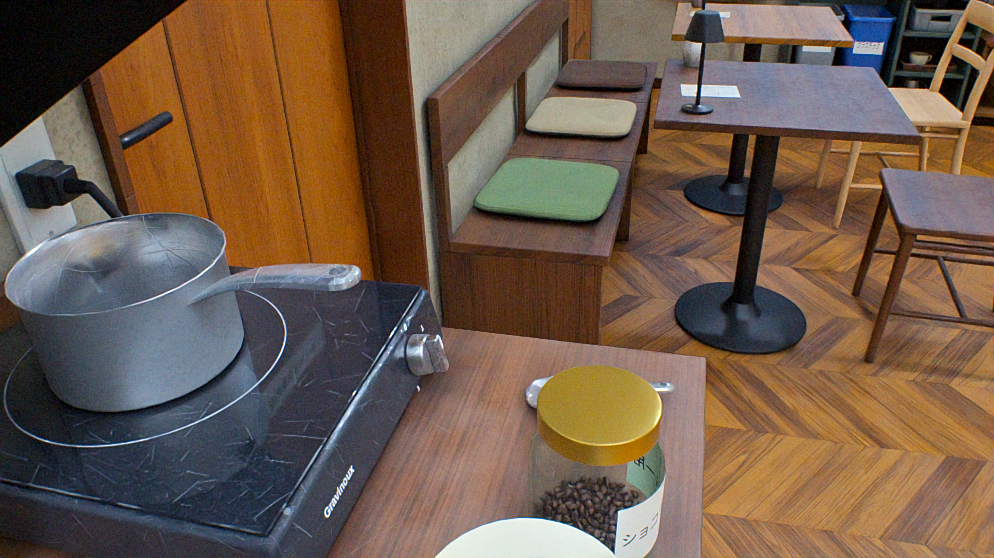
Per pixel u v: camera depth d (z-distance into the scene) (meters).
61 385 0.505
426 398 0.621
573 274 1.852
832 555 1.544
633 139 2.497
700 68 1.773
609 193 2.052
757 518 1.637
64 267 0.567
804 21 2.703
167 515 0.433
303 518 0.448
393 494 0.529
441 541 0.492
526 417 0.597
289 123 1.388
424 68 1.708
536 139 2.520
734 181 3.053
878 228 2.273
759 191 2.078
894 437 1.843
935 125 2.578
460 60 1.968
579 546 0.372
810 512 1.646
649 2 4.259
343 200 1.649
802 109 1.819
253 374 0.546
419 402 0.616
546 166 2.203
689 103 1.847
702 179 3.234
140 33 0.533
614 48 4.438
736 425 1.901
